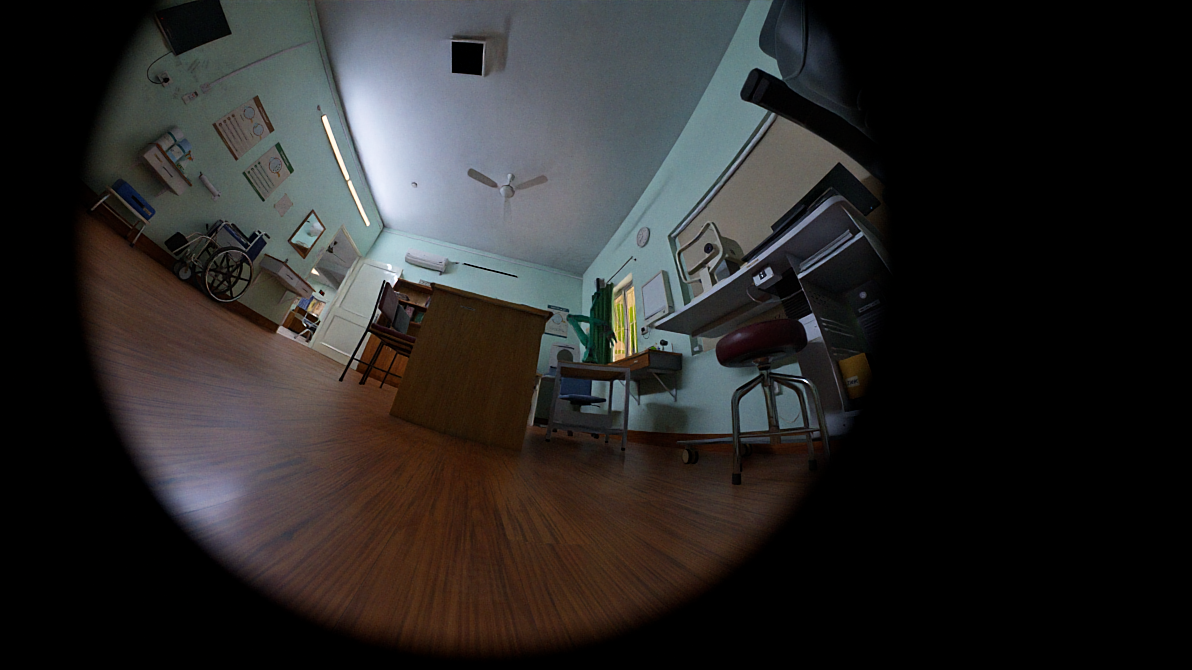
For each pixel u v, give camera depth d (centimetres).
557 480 50.1
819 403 24.8
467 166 339.4
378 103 279.8
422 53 217.8
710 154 162.0
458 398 101.4
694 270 114.7
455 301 131.3
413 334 387.8
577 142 266.0
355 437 45.3
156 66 65.0
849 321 35.3
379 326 160.6
